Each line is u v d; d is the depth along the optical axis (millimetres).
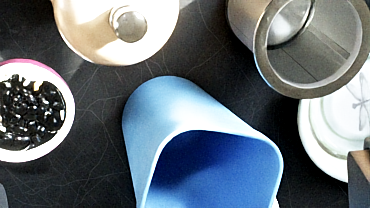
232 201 482
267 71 458
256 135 434
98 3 363
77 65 507
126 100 521
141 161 450
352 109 548
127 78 516
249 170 474
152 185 495
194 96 481
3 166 517
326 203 578
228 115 461
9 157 487
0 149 484
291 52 516
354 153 99
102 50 372
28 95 477
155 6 369
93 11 364
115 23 352
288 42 527
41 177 525
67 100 483
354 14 464
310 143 533
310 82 475
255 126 547
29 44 496
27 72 472
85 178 532
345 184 577
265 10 446
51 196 531
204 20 515
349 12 473
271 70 459
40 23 493
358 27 465
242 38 495
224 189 492
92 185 535
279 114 548
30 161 520
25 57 498
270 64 494
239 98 537
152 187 492
